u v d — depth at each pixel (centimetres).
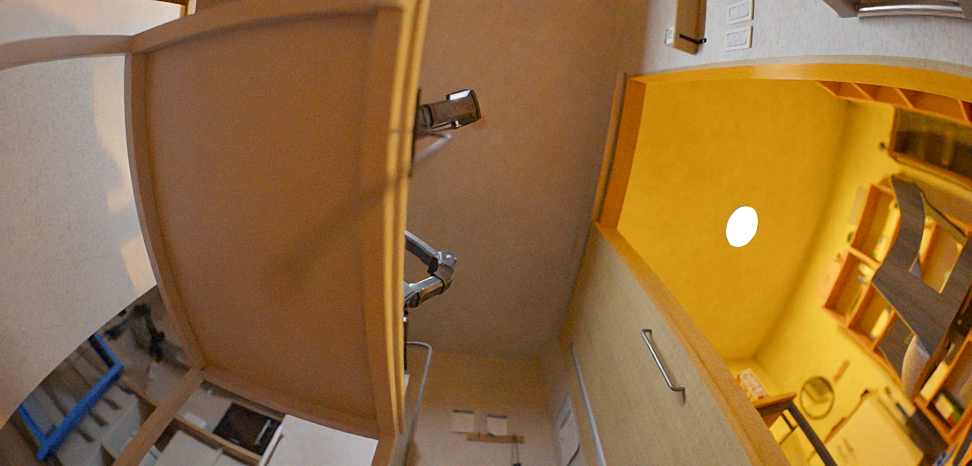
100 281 37.0
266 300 49.9
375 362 49.2
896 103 67.0
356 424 59.2
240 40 32.7
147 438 34.7
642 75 127.1
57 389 65.5
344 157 39.9
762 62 54.0
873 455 75.1
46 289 21.7
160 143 38.3
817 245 207.5
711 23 73.3
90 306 33.5
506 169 205.8
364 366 54.6
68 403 65.7
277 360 56.3
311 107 37.2
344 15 31.9
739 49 62.4
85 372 91.8
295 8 28.7
